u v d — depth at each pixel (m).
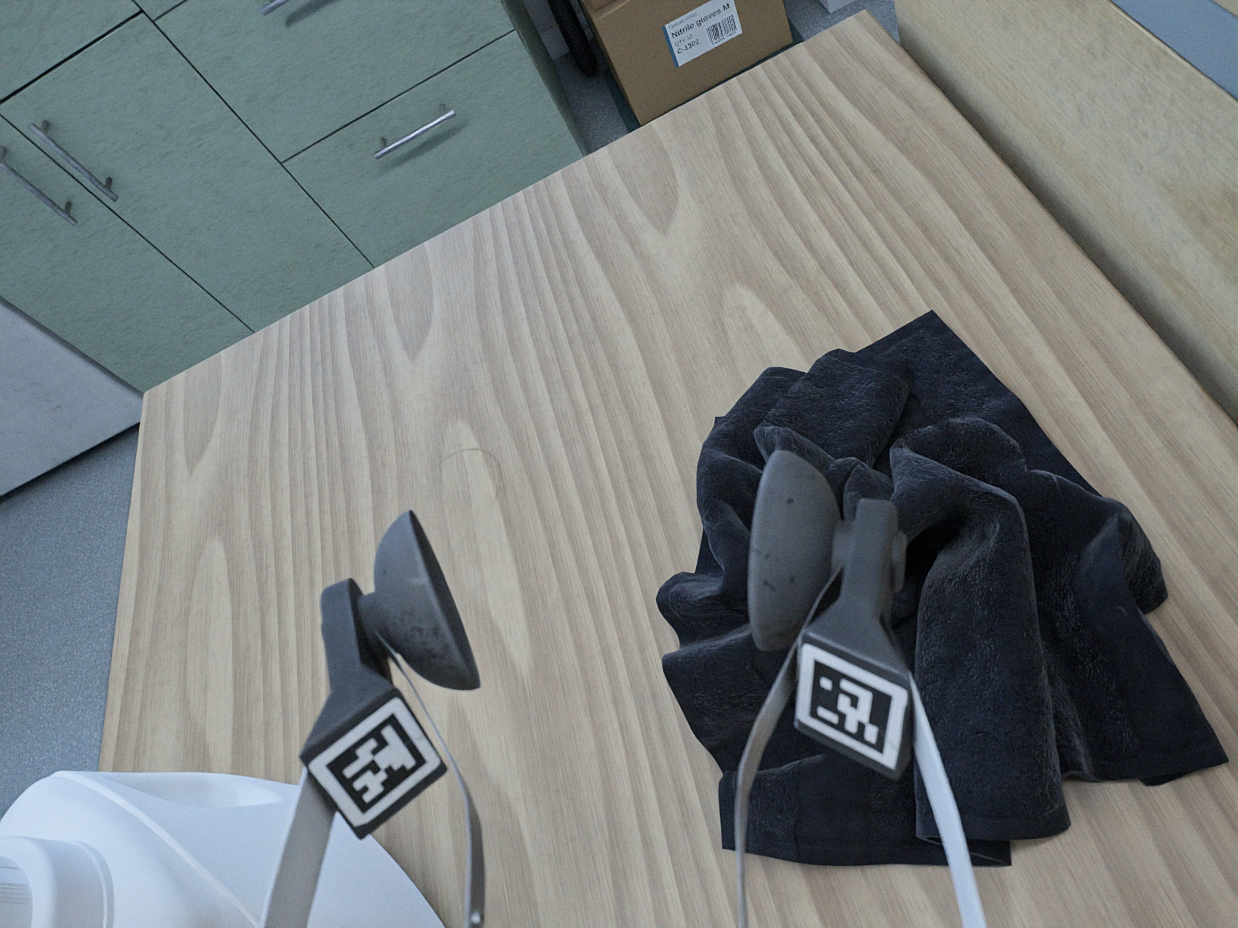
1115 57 0.369
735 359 0.506
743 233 0.554
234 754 0.505
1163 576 0.361
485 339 0.600
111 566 1.827
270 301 1.807
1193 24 0.312
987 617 0.328
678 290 0.551
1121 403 0.404
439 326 0.626
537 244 0.629
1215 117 0.323
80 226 1.578
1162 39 0.333
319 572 0.551
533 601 0.477
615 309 0.565
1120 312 0.427
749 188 0.572
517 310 0.602
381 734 0.150
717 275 0.545
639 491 0.486
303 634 0.531
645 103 1.814
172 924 0.278
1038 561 0.365
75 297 1.690
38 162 1.469
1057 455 0.399
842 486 0.364
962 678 0.334
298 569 0.560
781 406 0.435
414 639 0.164
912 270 0.488
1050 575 0.363
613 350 0.547
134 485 0.676
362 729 0.148
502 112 1.601
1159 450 0.387
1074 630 0.348
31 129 1.383
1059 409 0.414
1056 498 0.354
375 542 0.545
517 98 1.586
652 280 0.565
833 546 0.162
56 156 1.469
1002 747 0.315
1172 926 0.304
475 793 0.434
